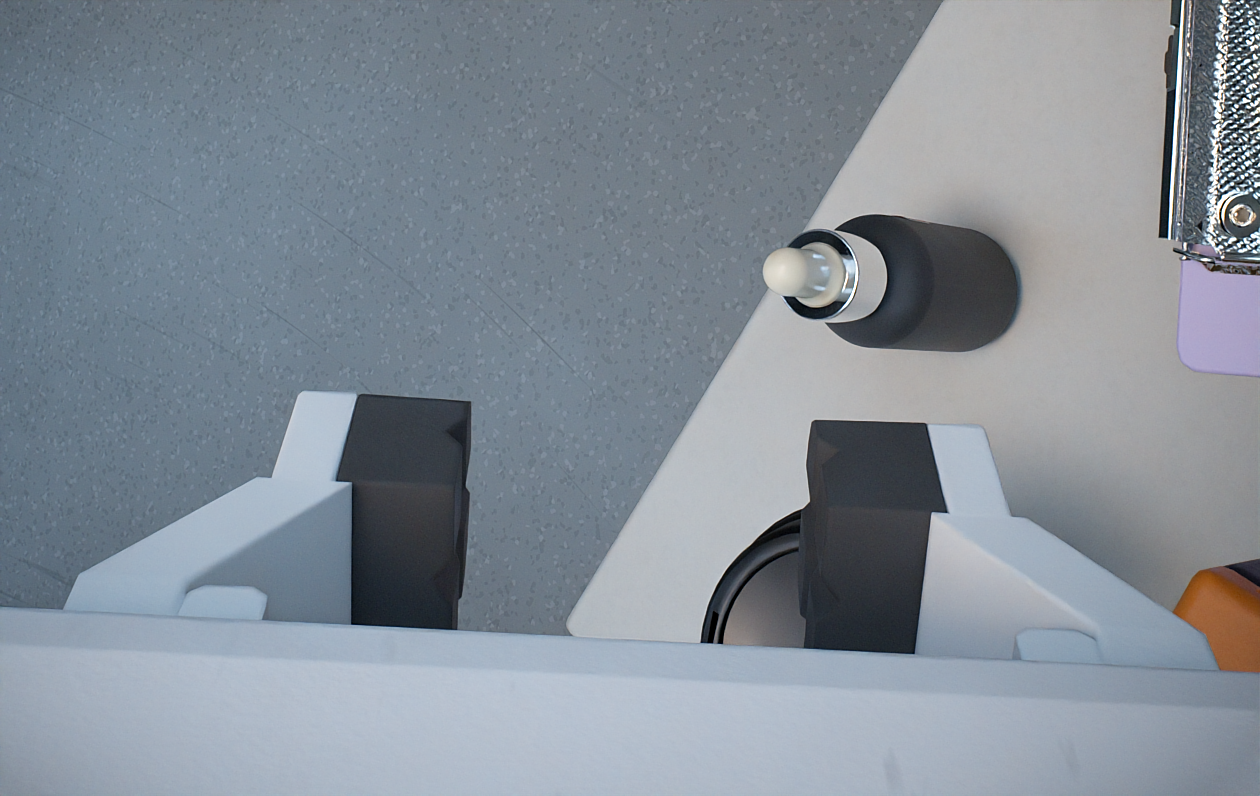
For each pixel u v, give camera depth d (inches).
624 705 5.06
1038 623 6.21
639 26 65.42
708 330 62.92
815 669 5.26
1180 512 20.50
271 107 73.47
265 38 73.97
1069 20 21.66
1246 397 20.27
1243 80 20.38
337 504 6.57
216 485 73.01
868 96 60.83
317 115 72.27
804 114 61.92
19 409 78.80
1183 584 20.41
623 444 64.13
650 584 23.68
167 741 4.86
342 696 5.04
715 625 18.68
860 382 22.52
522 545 65.76
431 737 4.92
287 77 73.21
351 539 6.69
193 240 74.84
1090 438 21.07
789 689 5.14
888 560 6.70
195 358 74.18
